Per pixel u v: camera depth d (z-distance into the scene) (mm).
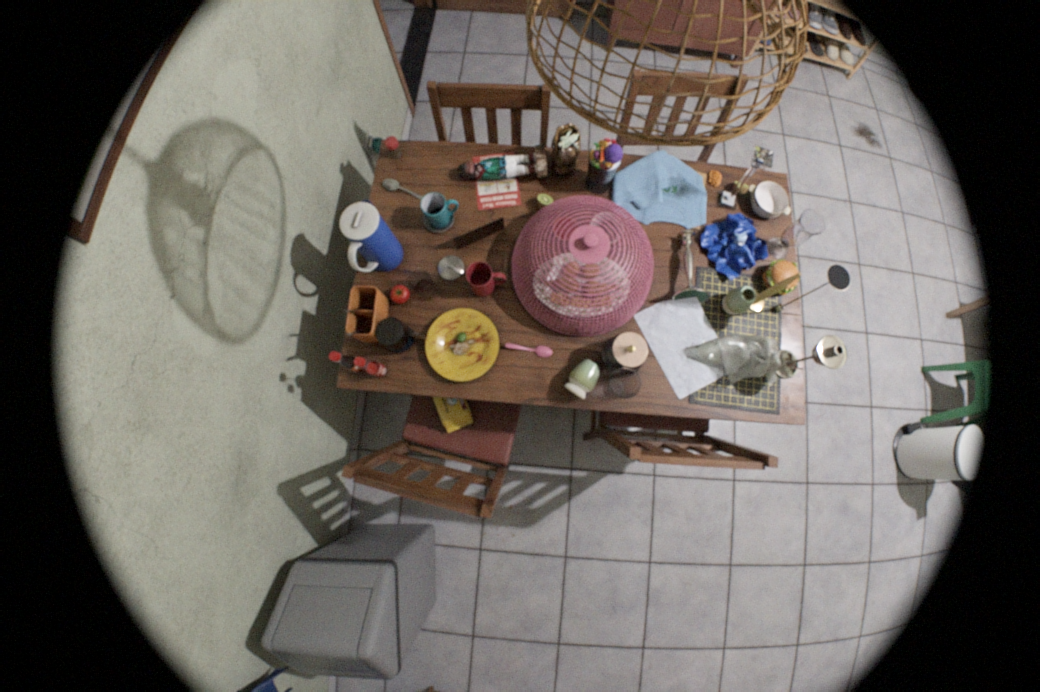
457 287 1326
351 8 1424
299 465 1428
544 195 1358
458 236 1283
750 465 1080
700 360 1269
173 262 819
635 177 1375
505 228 1364
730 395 1247
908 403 1971
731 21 2042
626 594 1826
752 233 1300
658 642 1781
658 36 2215
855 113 2325
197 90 799
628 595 1825
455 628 1806
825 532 1858
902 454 1867
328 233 1513
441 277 1333
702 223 1354
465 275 1334
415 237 1361
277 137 1132
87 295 609
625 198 1364
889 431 1945
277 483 1291
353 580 1210
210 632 945
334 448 1704
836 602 1789
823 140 2278
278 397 1278
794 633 1769
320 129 1363
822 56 2297
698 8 1996
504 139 2281
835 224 2169
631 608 1814
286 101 1145
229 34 850
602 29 2440
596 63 2384
